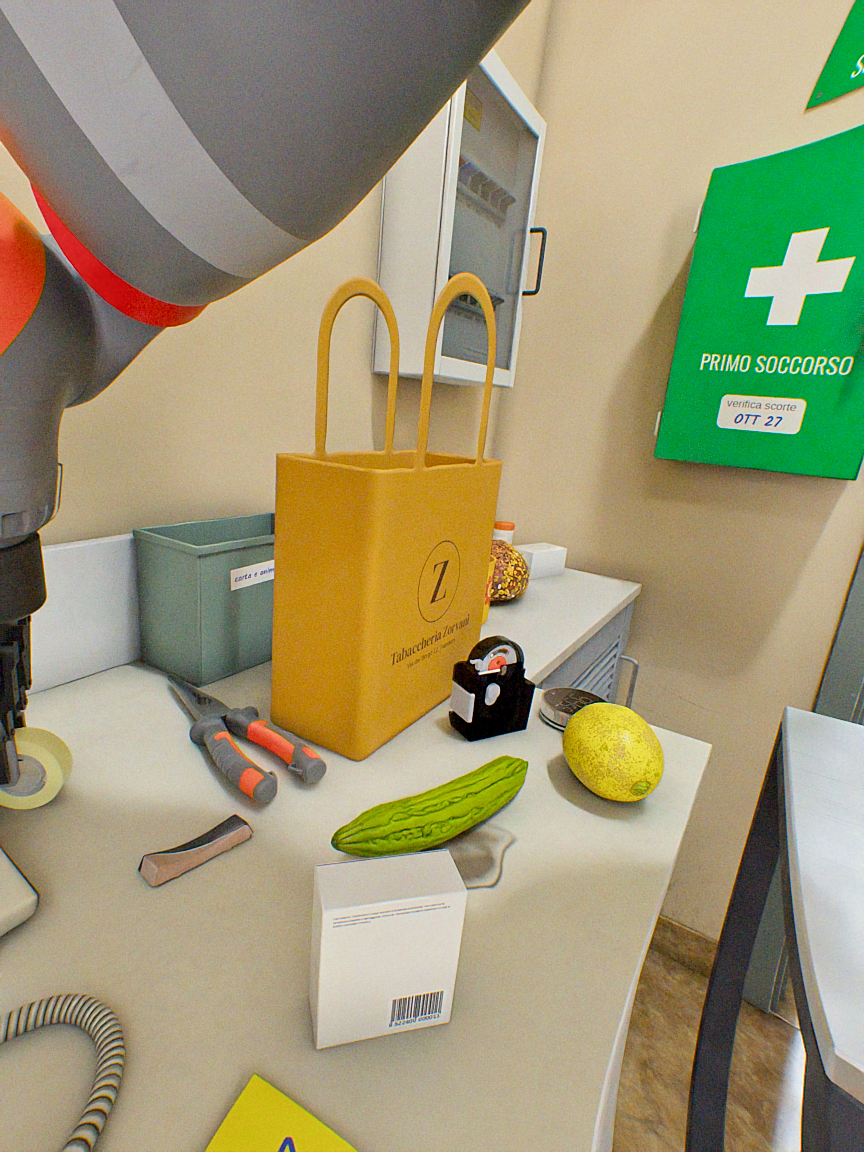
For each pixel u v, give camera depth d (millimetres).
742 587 1188
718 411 1028
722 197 967
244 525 764
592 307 1227
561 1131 279
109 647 661
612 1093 657
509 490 1397
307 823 454
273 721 578
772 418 989
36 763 437
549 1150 273
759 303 968
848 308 917
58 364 347
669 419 1069
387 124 238
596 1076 300
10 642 401
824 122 1013
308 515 505
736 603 1199
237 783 470
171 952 343
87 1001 305
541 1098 289
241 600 660
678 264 1133
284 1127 265
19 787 443
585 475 1301
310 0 200
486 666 569
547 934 376
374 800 485
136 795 469
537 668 787
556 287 1255
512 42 1090
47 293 331
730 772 1270
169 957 340
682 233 1120
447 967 304
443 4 231
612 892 413
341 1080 287
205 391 713
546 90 1195
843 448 949
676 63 1090
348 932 281
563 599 1095
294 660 549
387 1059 297
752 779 1250
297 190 235
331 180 240
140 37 199
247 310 737
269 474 827
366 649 503
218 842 418
